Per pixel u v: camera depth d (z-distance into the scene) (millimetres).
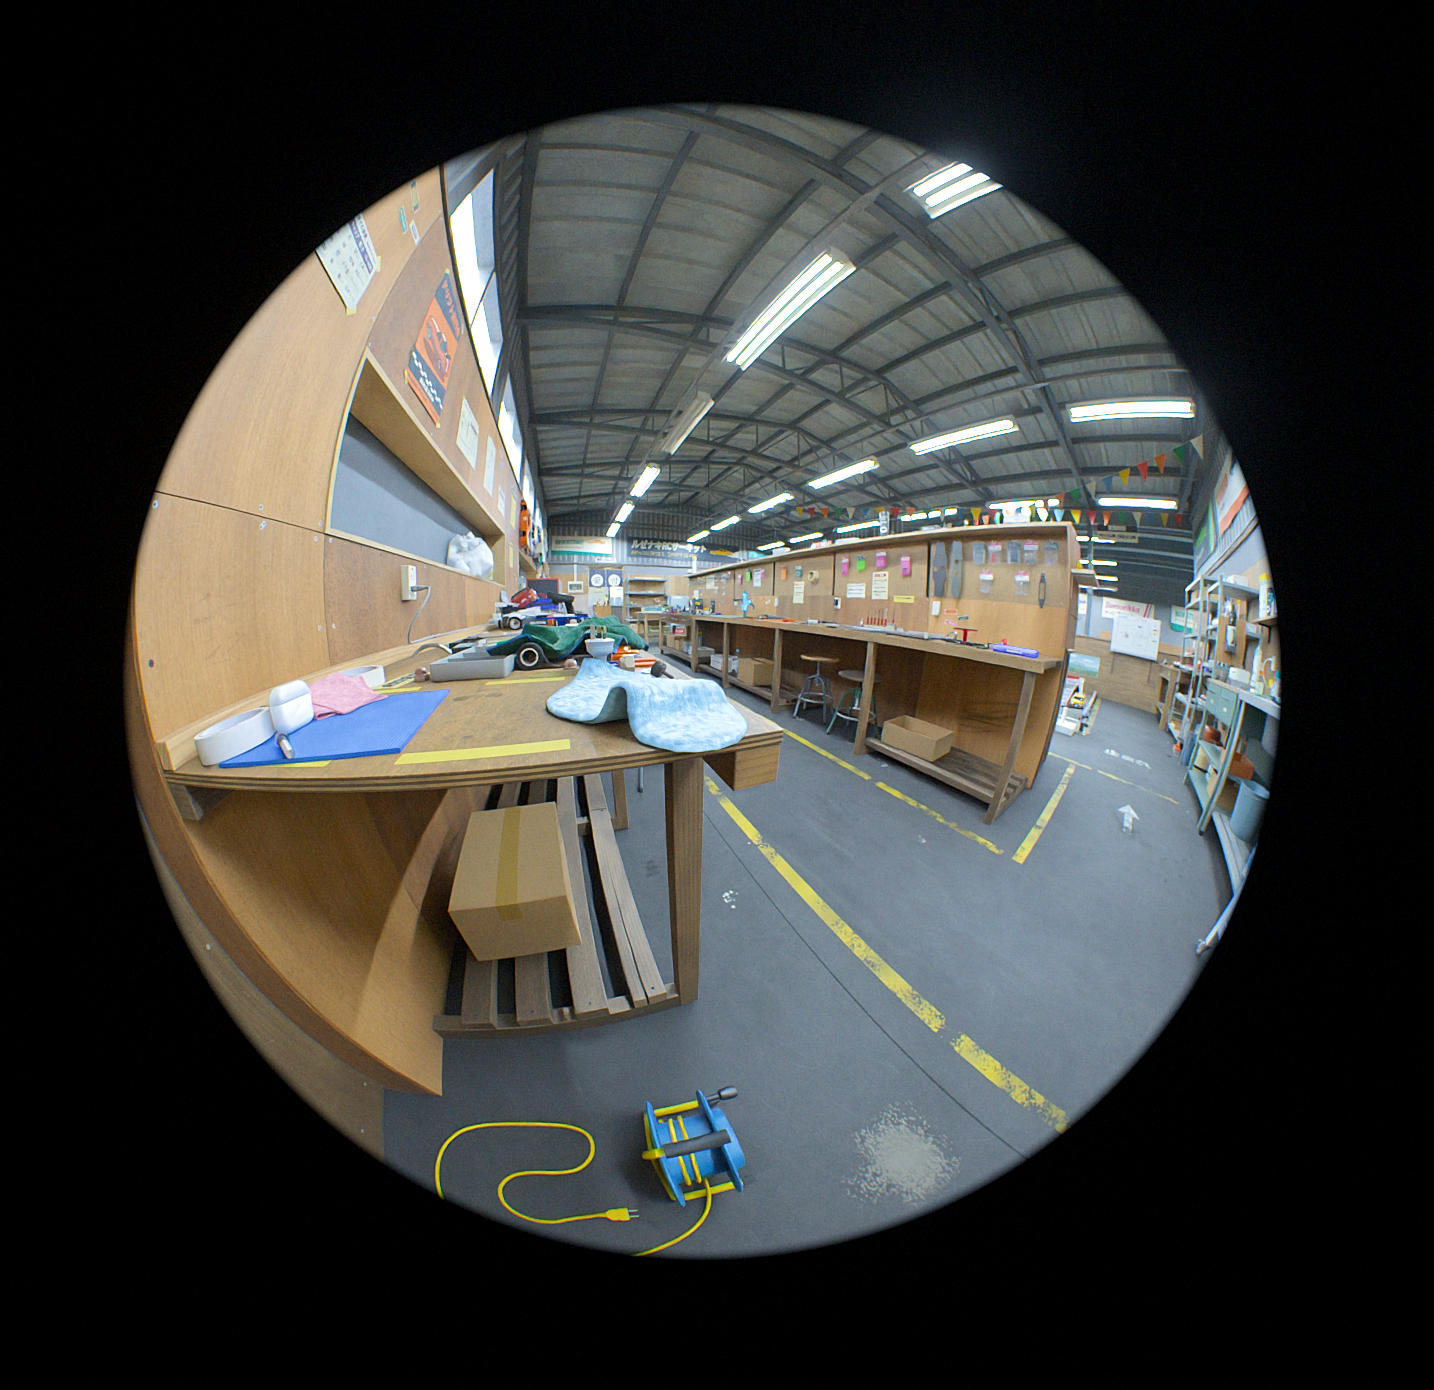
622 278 1368
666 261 1234
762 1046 439
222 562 108
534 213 554
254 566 165
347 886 294
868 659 1746
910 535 1826
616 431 3431
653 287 1504
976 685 1618
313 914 194
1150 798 805
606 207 659
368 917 315
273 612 215
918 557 1904
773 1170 160
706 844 1139
